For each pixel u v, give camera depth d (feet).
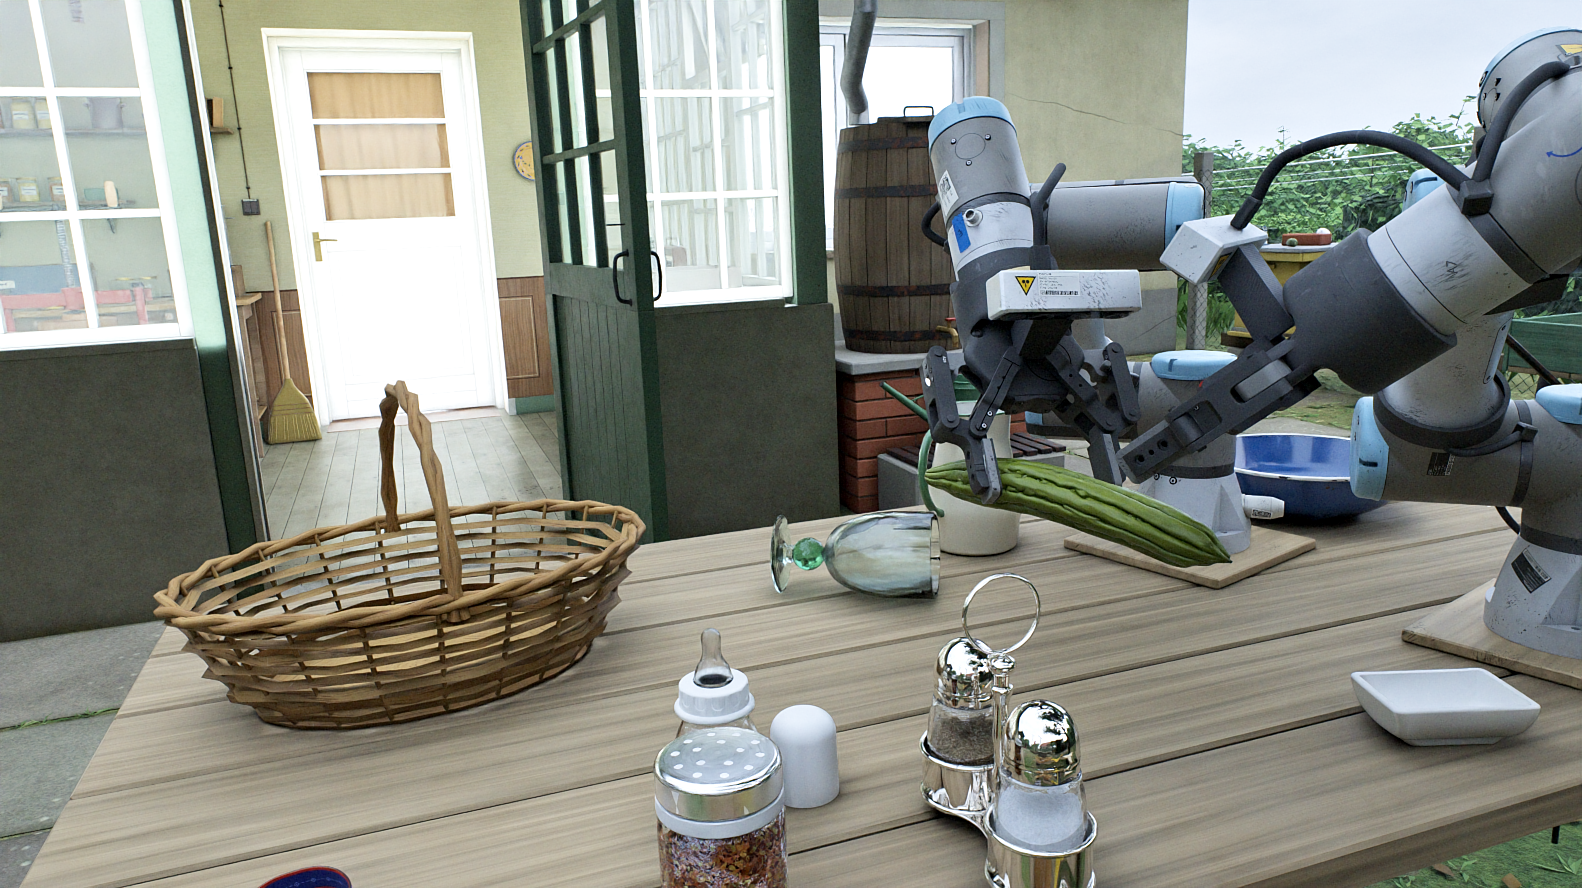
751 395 12.287
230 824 2.344
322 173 20.048
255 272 18.910
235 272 17.850
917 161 12.709
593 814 2.324
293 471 16.771
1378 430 2.940
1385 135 1.701
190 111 9.869
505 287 20.421
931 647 3.129
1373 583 3.503
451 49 20.284
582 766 2.529
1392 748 2.471
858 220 13.060
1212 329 28.298
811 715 2.331
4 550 10.021
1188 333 26.034
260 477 10.797
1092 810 2.265
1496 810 2.235
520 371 20.816
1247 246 1.919
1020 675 2.922
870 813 2.285
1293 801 2.271
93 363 9.980
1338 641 3.064
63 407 9.965
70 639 10.105
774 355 12.291
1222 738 2.544
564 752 2.599
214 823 2.351
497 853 2.195
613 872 2.116
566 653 3.014
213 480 10.516
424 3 19.026
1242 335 21.072
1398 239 1.707
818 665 3.036
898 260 12.922
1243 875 2.032
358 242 20.465
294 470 16.838
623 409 9.340
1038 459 12.524
